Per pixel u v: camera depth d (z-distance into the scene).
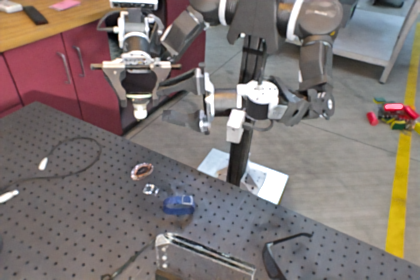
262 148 2.215
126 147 0.951
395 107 2.498
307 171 2.058
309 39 0.766
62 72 1.527
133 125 2.312
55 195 0.795
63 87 1.562
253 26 0.824
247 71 0.932
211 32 3.907
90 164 0.878
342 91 2.921
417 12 2.657
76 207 0.777
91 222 0.739
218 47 3.562
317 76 0.750
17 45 1.280
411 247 1.662
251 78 0.938
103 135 0.989
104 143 0.960
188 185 0.845
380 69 3.332
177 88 0.565
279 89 0.640
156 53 0.759
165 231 0.735
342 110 2.665
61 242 0.695
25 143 0.940
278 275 0.618
